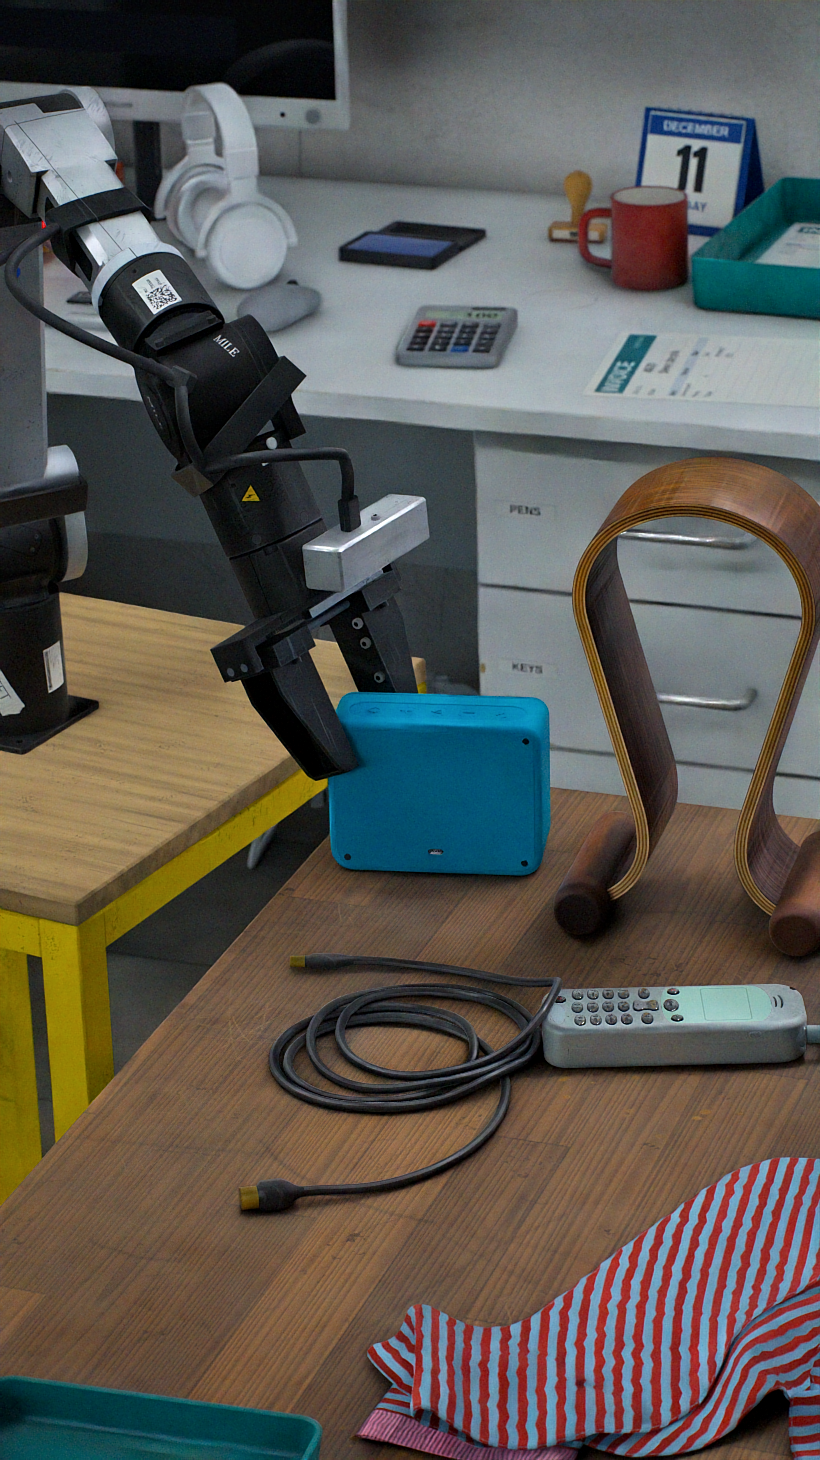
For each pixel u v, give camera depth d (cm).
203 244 375.0
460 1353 157.3
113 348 197.0
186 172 389.3
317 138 418.2
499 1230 169.4
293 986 192.8
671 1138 176.9
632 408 339.1
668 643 346.4
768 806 199.7
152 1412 153.0
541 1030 187.5
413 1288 164.9
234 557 202.5
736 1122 178.2
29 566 232.2
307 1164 175.4
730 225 377.5
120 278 203.6
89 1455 152.6
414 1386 152.7
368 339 361.2
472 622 435.2
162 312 201.4
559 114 407.2
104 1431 153.7
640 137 405.1
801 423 333.9
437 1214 170.8
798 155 399.7
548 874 204.7
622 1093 181.2
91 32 392.8
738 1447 152.7
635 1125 178.2
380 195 412.4
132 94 394.1
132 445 434.5
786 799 348.5
